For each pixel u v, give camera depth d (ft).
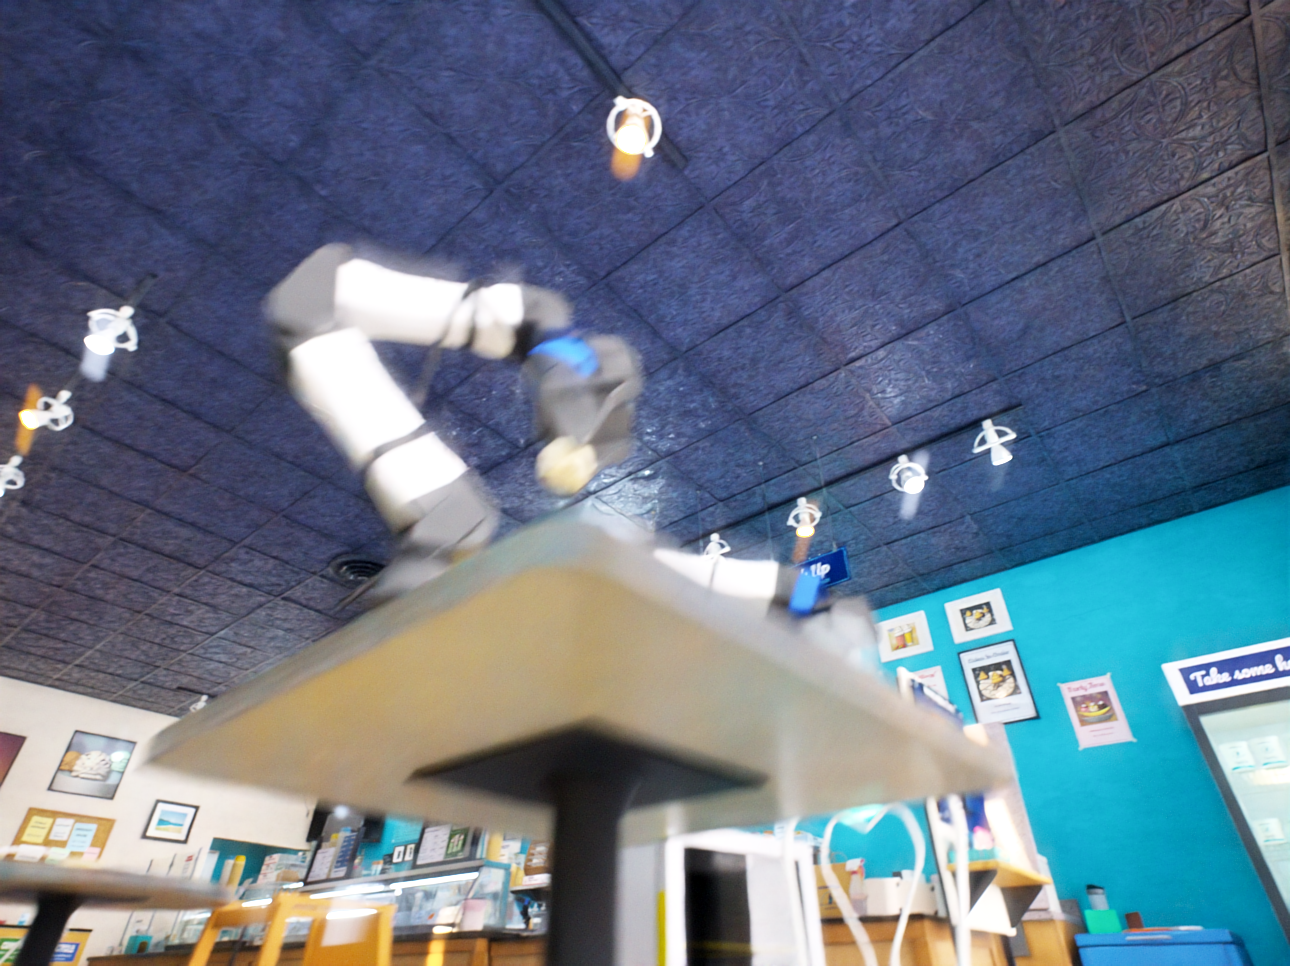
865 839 16.866
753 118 8.605
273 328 2.190
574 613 1.439
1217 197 9.430
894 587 18.442
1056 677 15.809
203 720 2.143
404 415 2.169
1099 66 8.105
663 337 11.478
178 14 7.729
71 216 9.749
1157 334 11.369
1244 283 10.550
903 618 18.744
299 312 2.159
